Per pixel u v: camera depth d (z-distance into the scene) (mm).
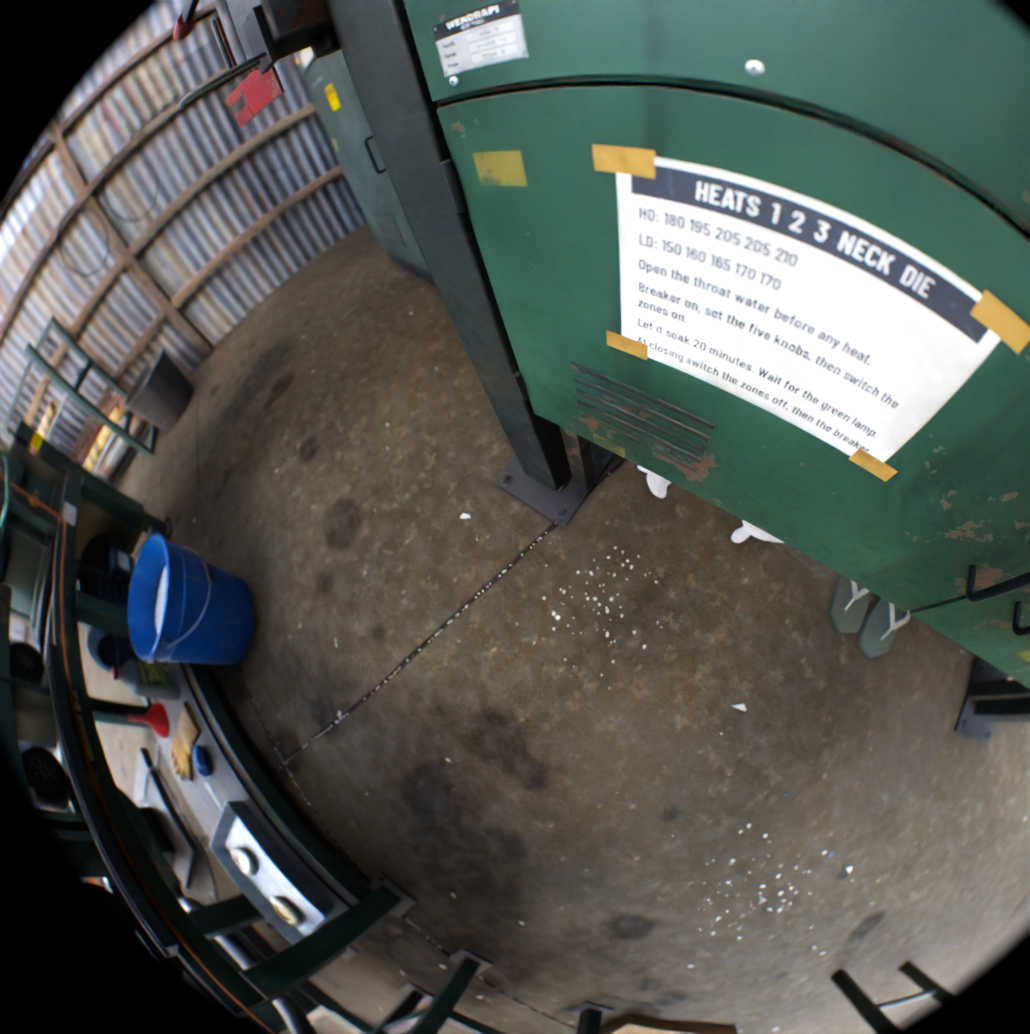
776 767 506
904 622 544
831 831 402
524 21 89
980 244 74
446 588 738
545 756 572
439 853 467
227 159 794
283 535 833
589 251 237
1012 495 141
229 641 617
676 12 65
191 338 1294
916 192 81
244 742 521
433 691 641
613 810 509
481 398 953
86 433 810
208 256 1125
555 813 514
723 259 185
